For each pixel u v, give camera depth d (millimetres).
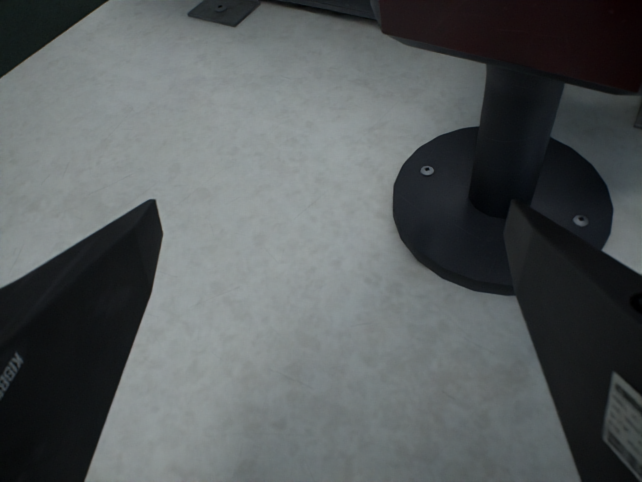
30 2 1353
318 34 332
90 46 353
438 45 146
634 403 82
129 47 346
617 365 86
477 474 170
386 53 313
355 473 174
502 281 202
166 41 346
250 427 187
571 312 98
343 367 197
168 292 225
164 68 327
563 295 101
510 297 207
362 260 225
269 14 353
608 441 89
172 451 184
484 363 192
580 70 130
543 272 107
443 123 271
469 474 170
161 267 234
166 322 216
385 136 269
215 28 349
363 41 322
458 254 212
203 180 264
